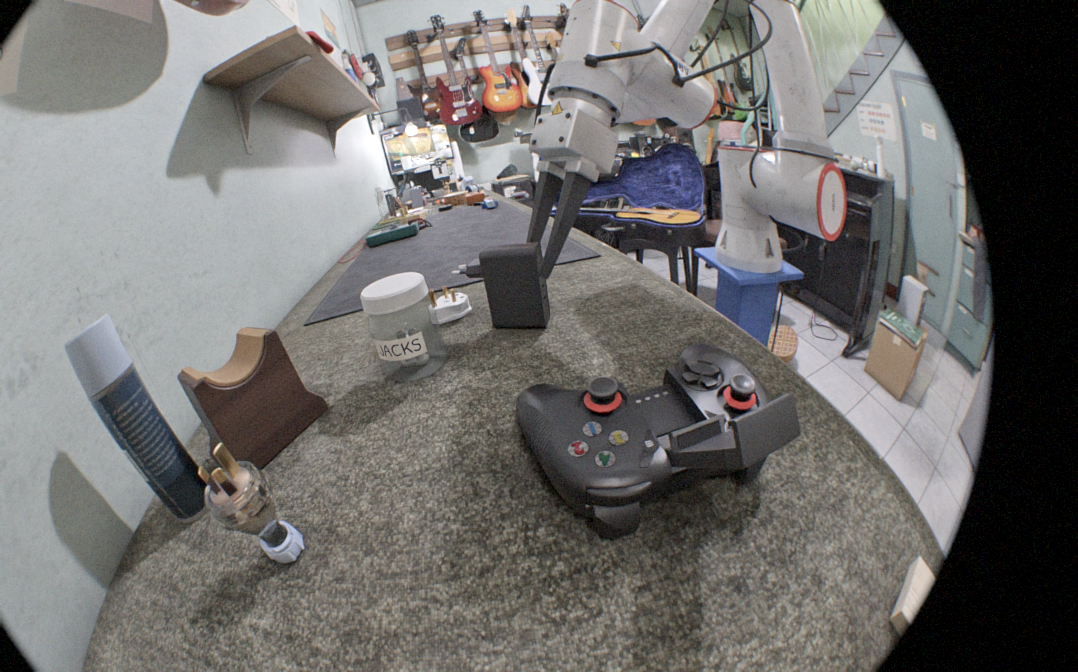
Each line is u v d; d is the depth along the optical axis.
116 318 0.232
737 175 0.400
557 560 0.144
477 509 0.186
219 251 0.440
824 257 1.038
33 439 0.102
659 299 0.350
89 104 0.148
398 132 2.295
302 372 0.392
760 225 0.408
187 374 0.219
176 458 0.193
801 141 0.238
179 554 0.166
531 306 0.344
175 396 0.306
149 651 0.082
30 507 0.075
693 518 0.136
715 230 1.465
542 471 0.200
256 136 0.568
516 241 0.678
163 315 0.308
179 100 0.315
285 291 0.645
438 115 2.558
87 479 0.152
